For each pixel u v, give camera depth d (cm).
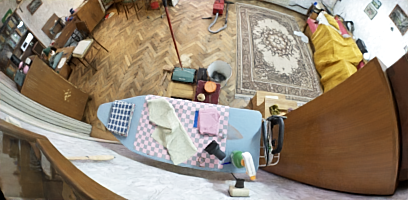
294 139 59.4
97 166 29.0
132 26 217.3
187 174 58.9
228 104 158.2
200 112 66.2
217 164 56.5
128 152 73.4
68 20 132.7
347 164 22.2
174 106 67.1
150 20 223.0
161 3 217.9
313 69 186.9
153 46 193.1
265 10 249.4
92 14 187.6
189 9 237.3
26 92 35.3
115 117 61.1
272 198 31.2
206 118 64.5
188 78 163.3
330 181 26.5
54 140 23.9
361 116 21.8
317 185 32.0
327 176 29.1
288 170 56.1
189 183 44.5
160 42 196.7
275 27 224.1
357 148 20.4
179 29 209.8
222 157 54.1
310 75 181.1
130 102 67.3
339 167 25.2
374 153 13.1
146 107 66.5
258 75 175.5
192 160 56.8
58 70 85.3
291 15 255.2
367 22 93.0
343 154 25.6
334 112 35.1
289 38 213.9
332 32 148.7
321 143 38.7
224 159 57.7
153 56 184.7
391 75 11.5
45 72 61.6
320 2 196.7
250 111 67.8
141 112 65.4
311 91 168.8
